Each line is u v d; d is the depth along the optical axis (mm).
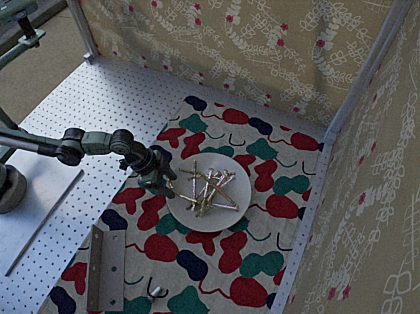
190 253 589
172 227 624
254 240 601
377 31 481
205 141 760
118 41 899
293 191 666
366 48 524
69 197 672
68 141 454
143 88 893
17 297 527
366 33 497
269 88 763
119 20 809
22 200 656
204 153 696
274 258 576
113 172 712
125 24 813
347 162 518
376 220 286
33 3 458
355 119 578
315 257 469
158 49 844
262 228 616
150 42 833
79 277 559
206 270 567
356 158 465
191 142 759
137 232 618
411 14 370
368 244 281
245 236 607
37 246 598
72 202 664
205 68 819
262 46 658
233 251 589
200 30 706
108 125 806
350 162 495
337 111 700
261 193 666
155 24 759
